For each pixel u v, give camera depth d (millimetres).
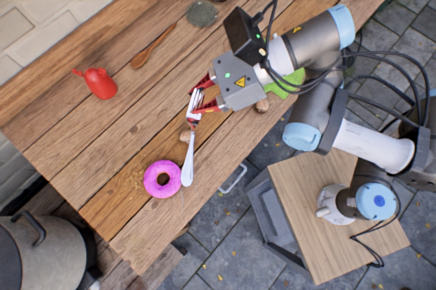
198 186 652
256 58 326
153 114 704
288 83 374
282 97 730
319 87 390
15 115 688
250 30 306
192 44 774
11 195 917
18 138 672
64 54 679
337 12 329
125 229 616
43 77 676
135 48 763
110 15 710
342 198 631
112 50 759
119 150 672
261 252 1431
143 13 801
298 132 371
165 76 749
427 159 353
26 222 693
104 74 638
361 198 551
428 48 1874
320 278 688
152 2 799
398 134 460
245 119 709
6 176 835
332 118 372
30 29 589
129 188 644
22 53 610
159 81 741
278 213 1250
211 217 1476
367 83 1771
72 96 711
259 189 1381
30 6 556
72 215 980
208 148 682
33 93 685
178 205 636
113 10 707
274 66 365
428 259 1451
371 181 575
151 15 800
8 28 551
